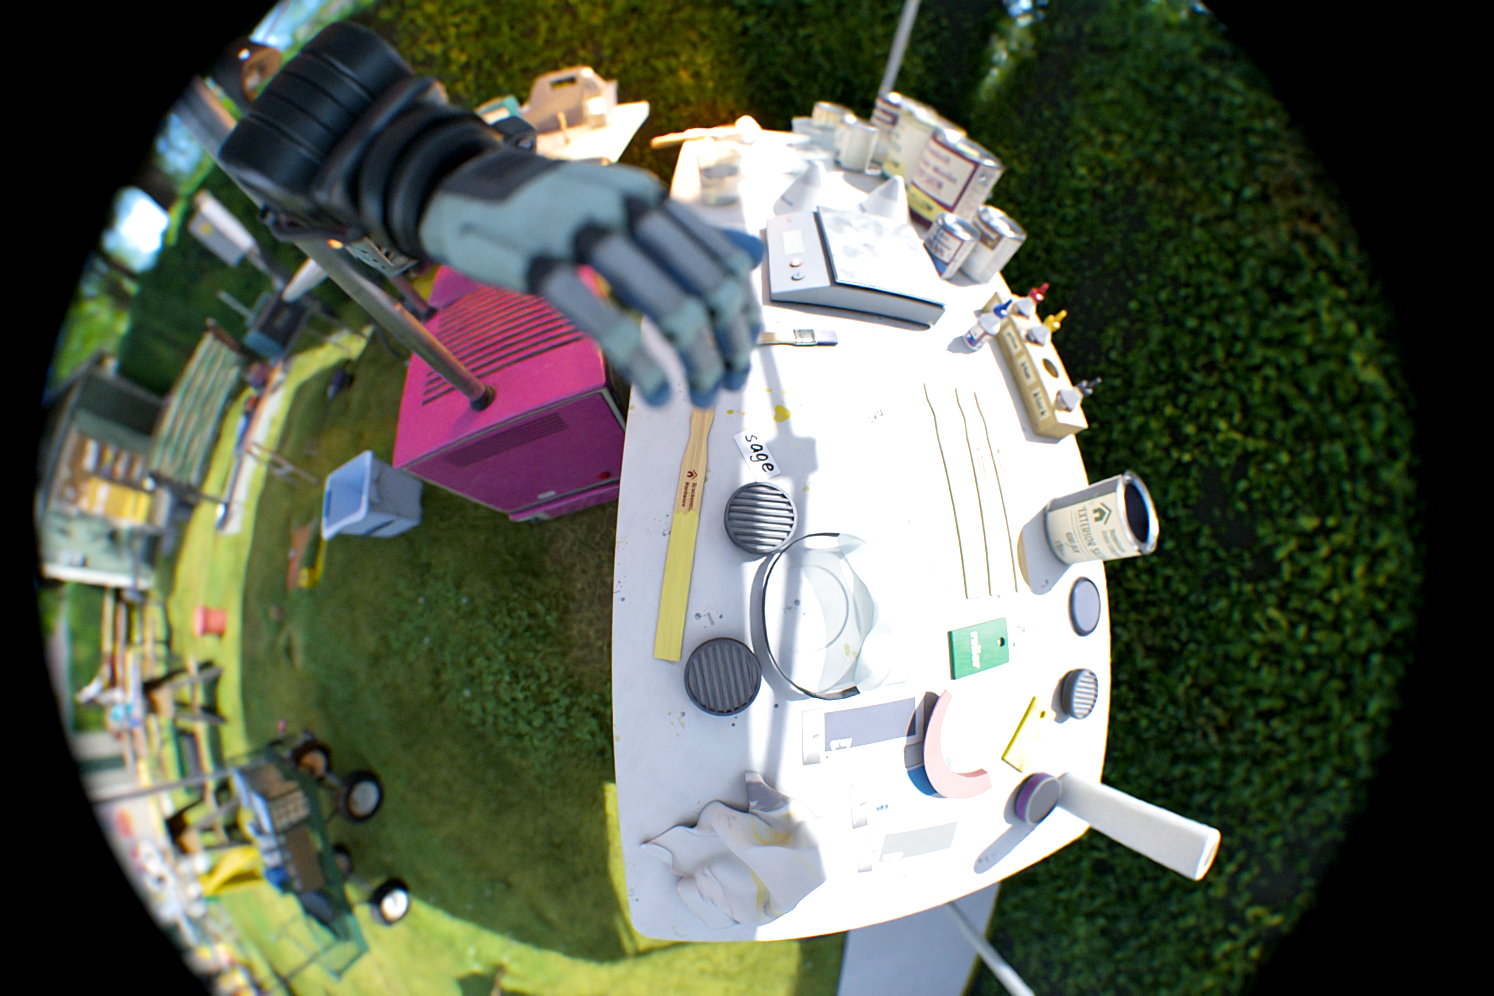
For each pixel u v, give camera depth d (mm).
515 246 63
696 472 348
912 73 618
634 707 294
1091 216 493
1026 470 367
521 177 59
